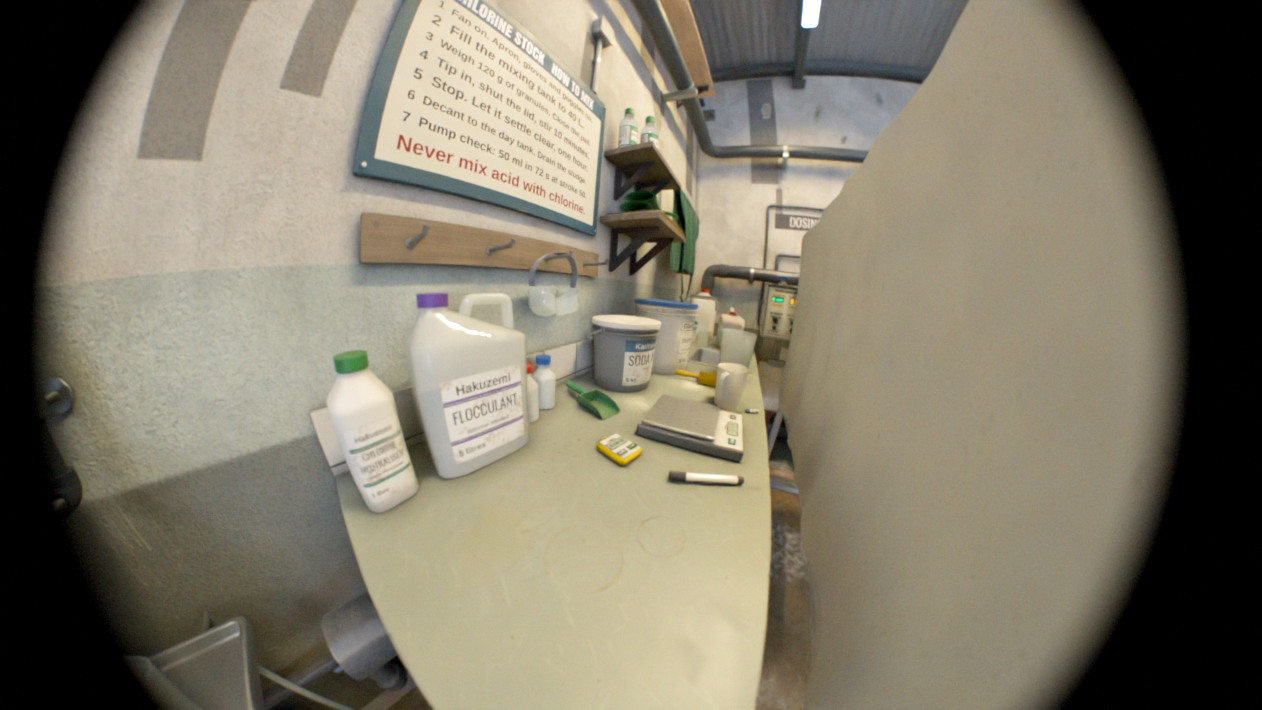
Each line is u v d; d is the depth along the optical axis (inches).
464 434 12.89
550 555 9.06
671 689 3.81
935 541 3.24
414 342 10.94
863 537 7.45
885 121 38.27
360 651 4.21
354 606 5.85
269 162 4.71
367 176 9.39
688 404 22.99
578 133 23.81
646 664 4.69
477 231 16.98
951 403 4.64
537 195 21.39
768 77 54.12
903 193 7.52
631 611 6.71
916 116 4.98
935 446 4.98
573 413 23.18
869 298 12.23
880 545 5.97
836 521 10.01
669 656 4.92
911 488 5.60
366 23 5.04
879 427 9.01
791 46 41.12
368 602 6.41
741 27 41.50
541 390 22.76
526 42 14.19
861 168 12.04
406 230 12.31
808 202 59.94
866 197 11.98
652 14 22.07
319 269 8.63
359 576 9.89
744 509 11.88
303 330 8.31
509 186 18.47
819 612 7.54
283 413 7.36
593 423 21.67
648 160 30.08
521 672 4.11
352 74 6.19
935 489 4.26
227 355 4.69
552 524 10.88
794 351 33.65
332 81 5.52
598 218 31.80
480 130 14.50
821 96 47.19
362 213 9.66
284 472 7.03
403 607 4.99
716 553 9.24
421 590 5.92
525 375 16.74
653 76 37.59
